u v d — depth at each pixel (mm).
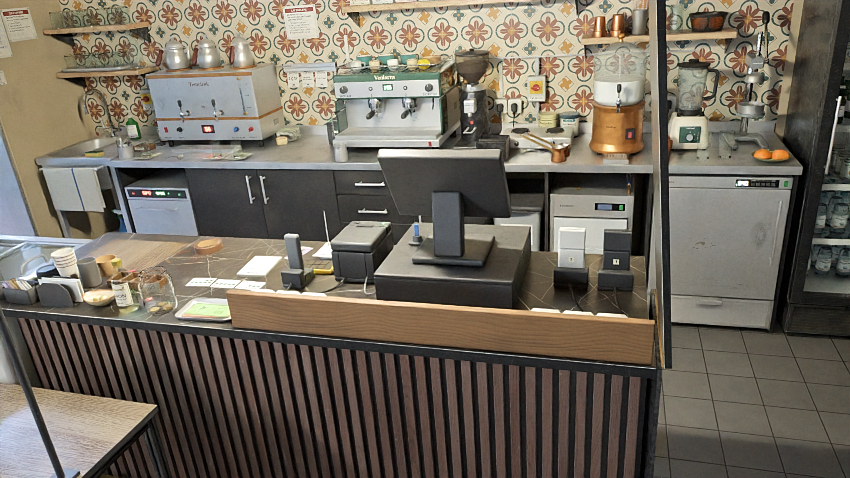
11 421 1847
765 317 3231
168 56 3983
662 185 1355
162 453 1917
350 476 2126
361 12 3795
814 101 2885
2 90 3958
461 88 3698
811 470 2407
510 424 1861
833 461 2440
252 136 3938
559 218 3336
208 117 3968
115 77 4446
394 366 1890
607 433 1800
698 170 3006
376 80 3472
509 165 3249
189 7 4083
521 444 1899
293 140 4037
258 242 2466
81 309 2050
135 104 4490
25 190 4143
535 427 1838
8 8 3973
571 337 1575
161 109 4040
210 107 3937
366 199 3575
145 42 4271
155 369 2178
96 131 4677
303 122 4189
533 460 1888
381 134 3524
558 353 1603
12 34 4002
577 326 1558
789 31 3239
